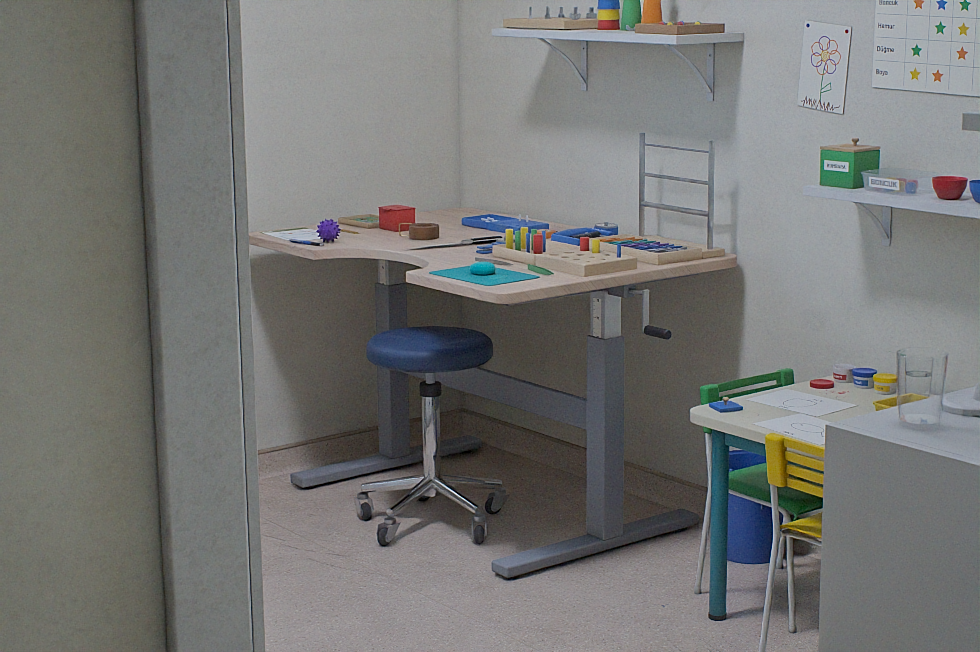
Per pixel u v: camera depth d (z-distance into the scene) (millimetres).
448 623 3985
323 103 5061
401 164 5267
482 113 5278
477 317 5440
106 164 1080
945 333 3995
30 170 1049
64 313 1078
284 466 5173
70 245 1073
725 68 4440
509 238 4441
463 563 4380
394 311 5085
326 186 5113
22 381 1068
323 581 4263
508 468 5193
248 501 1184
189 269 1113
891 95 4027
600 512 4415
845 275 4213
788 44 4258
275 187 5005
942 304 3991
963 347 3960
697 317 4647
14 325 1059
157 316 1106
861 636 2277
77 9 1052
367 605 4101
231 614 1175
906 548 2195
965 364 3962
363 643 3873
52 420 1084
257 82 4914
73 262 1076
